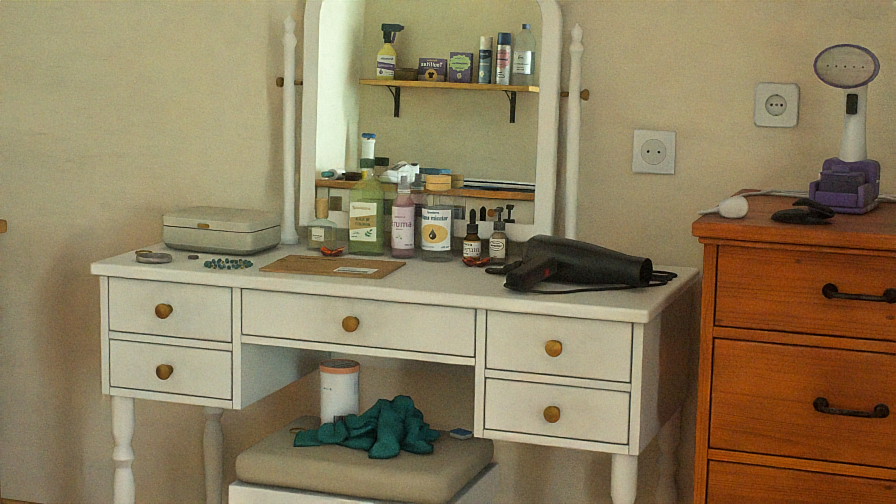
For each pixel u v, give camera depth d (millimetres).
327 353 3439
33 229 3699
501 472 3402
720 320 2713
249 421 3585
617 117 3207
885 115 3035
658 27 3153
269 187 3484
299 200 3465
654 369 2894
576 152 3141
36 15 3613
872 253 2603
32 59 3633
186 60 3505
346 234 3440
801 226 2648
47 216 3681
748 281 2688
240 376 3060
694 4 3123
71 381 3726
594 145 3231
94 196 3632
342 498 2912
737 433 2732
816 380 2674
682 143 3171
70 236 3669
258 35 3440
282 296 3002
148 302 3100
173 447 3661
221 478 3573
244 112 3478
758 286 2684
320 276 3013
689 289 3151
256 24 3438
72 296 3691
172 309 3084
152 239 3599
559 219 3278
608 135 3218
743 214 2718
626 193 3224
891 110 3030
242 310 3035
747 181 3140
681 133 3169
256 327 3030
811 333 2668
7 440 3809
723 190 3158
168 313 3060
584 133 3234
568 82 3229
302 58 3414
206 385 3084
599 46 3198
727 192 3156
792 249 2646
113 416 3175
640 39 3168
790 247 2645
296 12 3403
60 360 3727
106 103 3587
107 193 3620
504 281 2997
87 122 3610
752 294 2689
